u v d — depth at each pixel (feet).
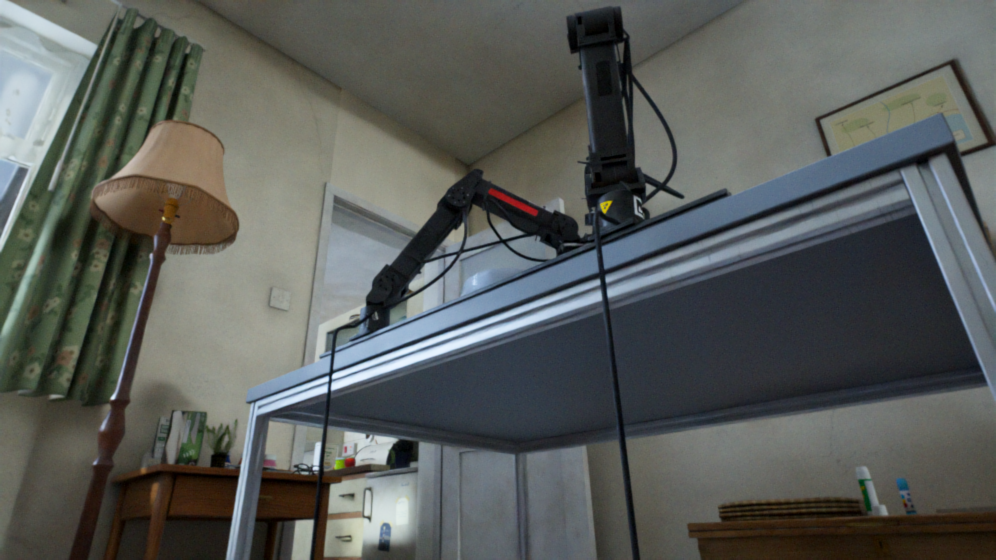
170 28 7.431
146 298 5.247
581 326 3.036
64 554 5.419
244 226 7.896
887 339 3.317
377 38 9.196
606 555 7.463
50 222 5.601
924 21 6.770
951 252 1.616
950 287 1.594
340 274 14.831
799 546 4.747
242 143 8.294
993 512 3.971
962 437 5.397
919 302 2.804
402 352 3.293
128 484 5.751
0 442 5.334
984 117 6.058
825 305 2.820
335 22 8.902
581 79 10.087
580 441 5.885
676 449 7.253
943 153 1.703
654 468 7.375
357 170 9.820
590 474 7.986
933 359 3.703
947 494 5.347
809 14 7.830
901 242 2.232
